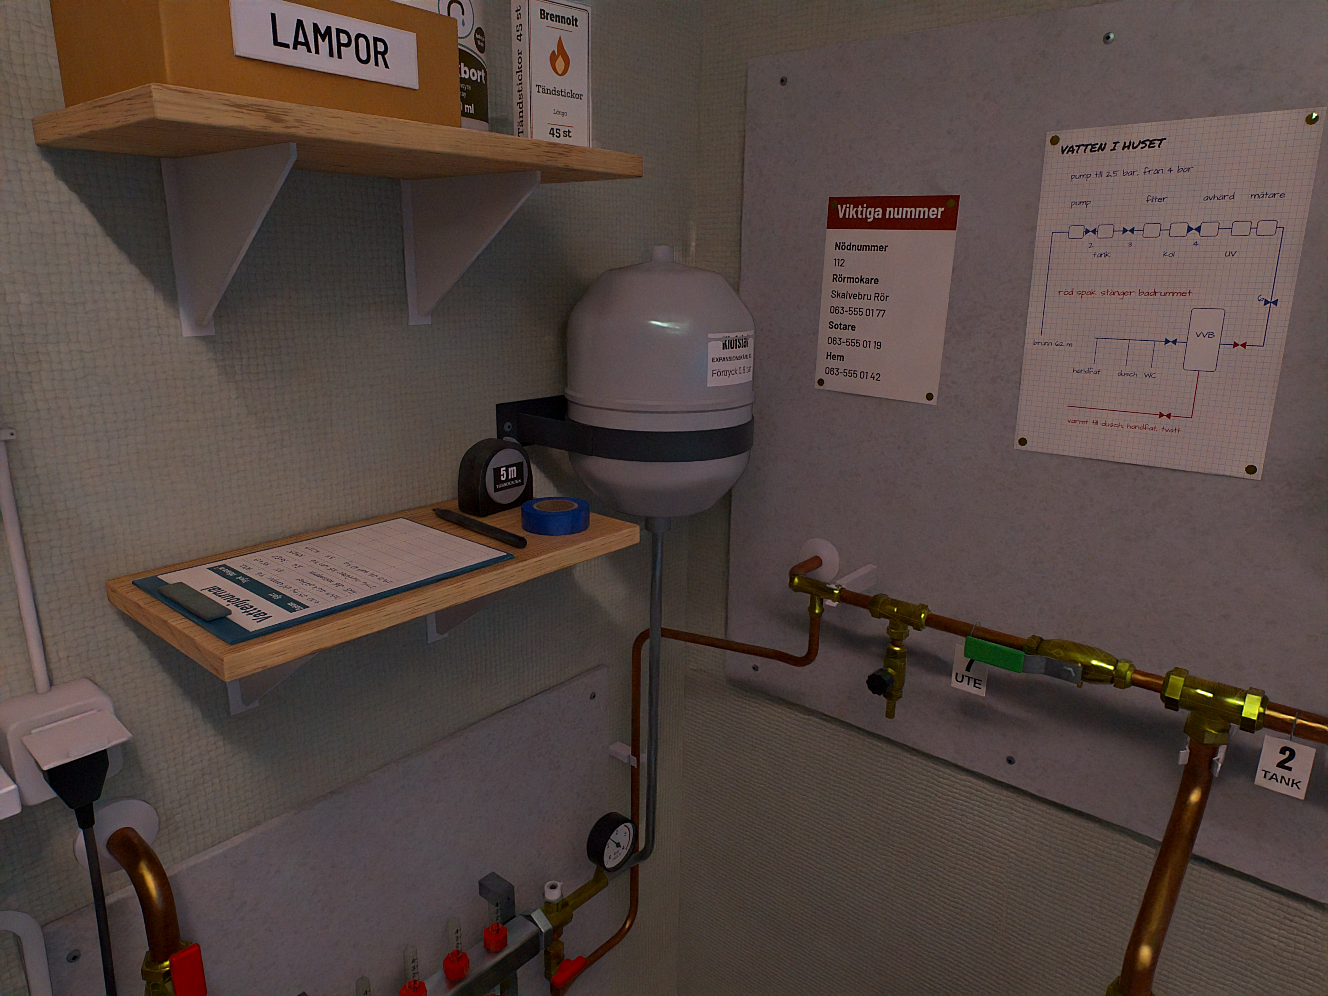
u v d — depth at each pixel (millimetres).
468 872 987
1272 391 733
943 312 901
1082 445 839
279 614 586
